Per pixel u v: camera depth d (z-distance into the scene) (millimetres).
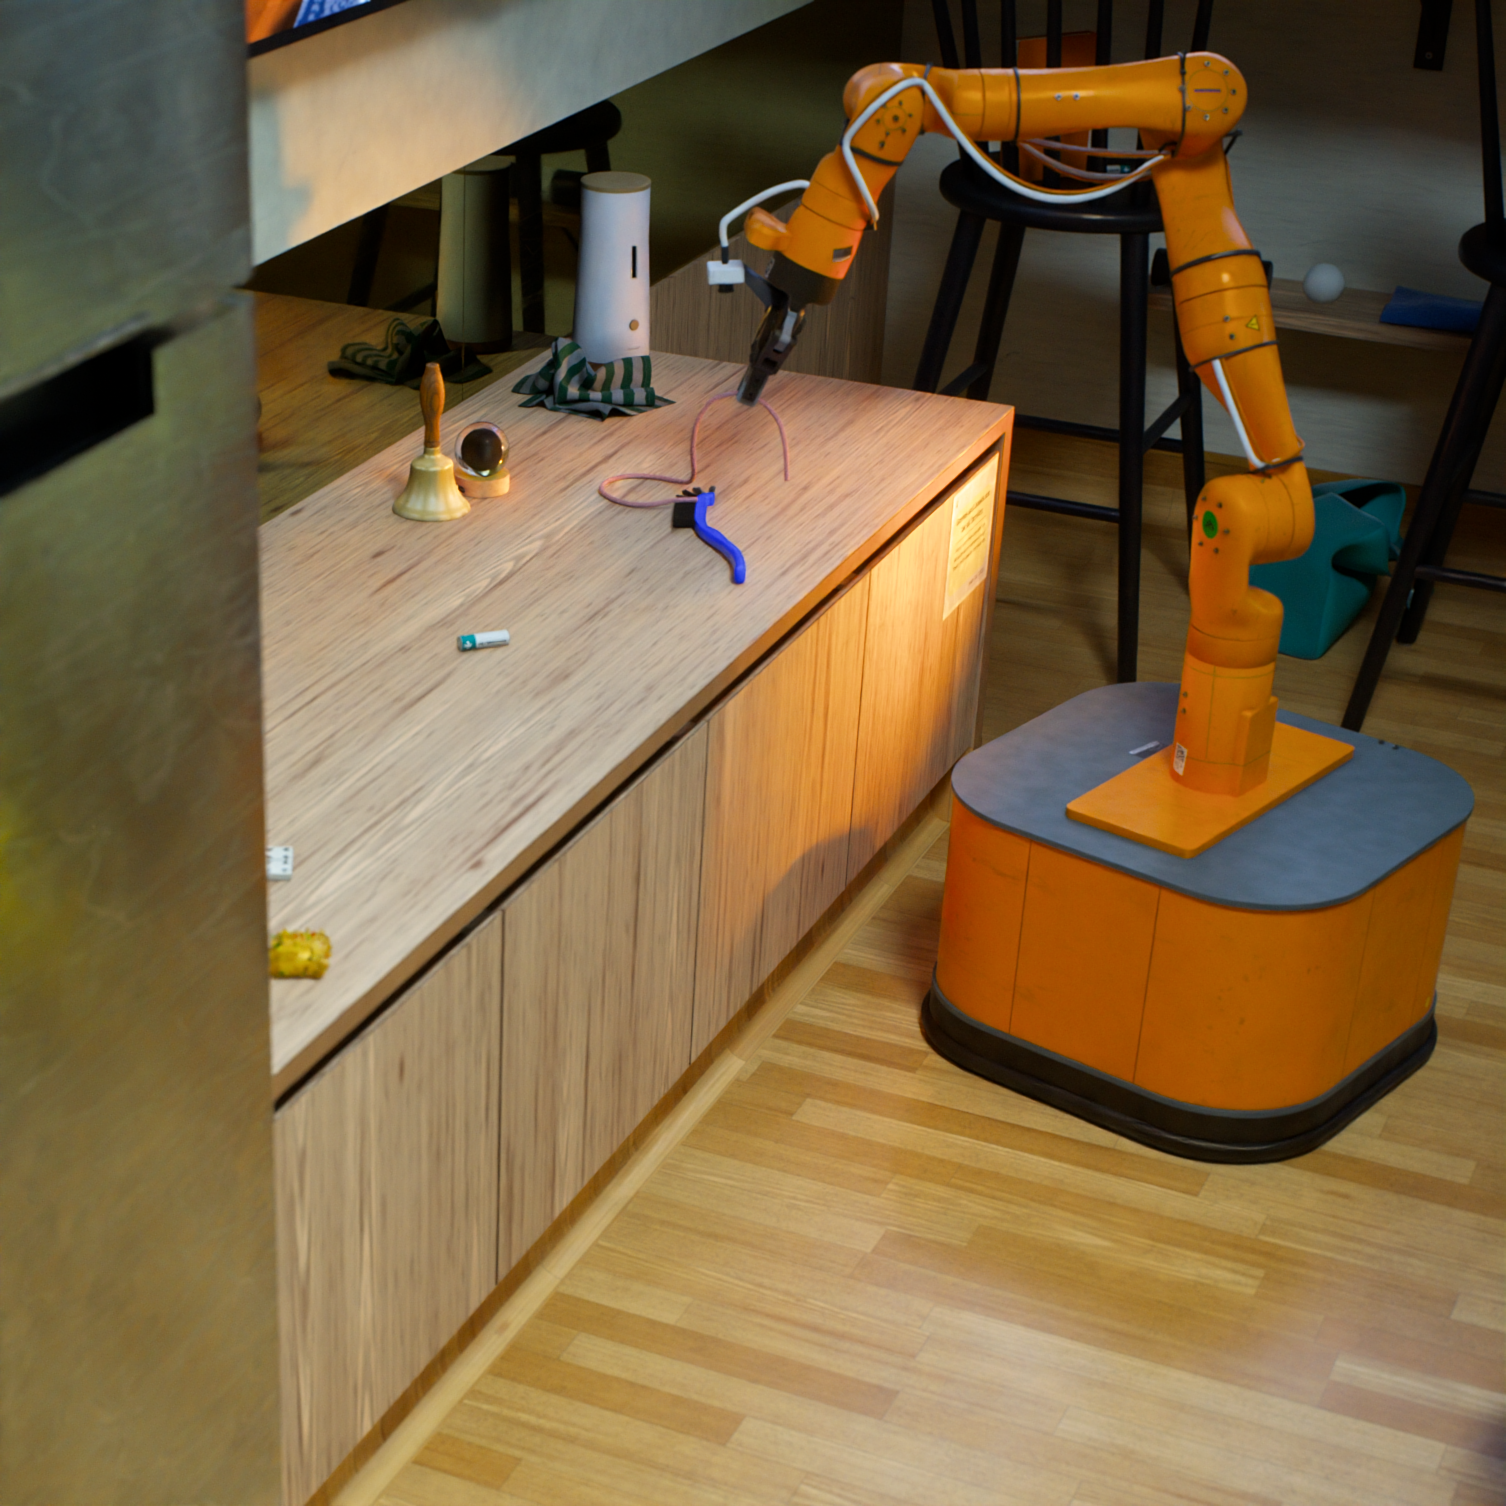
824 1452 2667
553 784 2611
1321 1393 2739
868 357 4787
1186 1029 3028
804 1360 2787
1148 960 3026
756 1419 2709
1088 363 4695
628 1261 2929
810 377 3612
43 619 1595
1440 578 3857
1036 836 3064
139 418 1647
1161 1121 3087
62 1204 1760
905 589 3312
